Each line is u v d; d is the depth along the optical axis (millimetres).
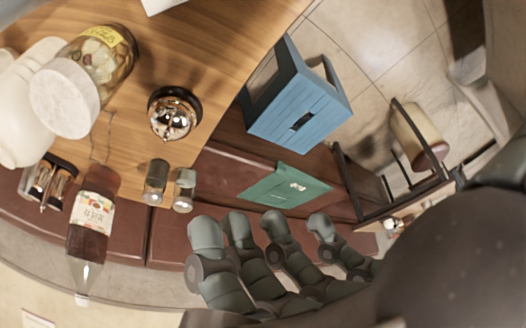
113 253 566
